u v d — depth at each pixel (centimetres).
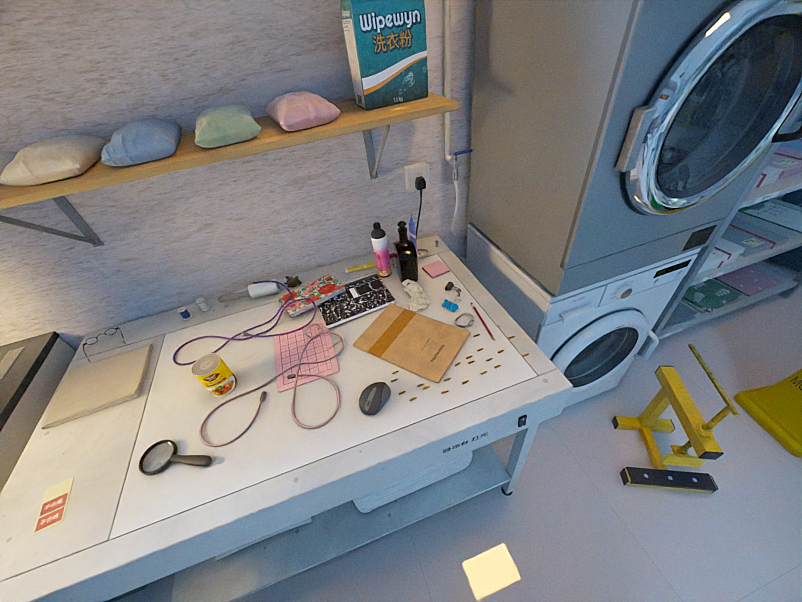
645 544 122.5
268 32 87.4
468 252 147.8
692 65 60.3
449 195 135.8
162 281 119.4
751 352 176.0
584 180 76.0
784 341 178.7
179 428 85.9
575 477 141.5
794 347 175.3
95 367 104.5
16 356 109.3
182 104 90.8
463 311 105.8
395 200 129.3
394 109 85.2
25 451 85.9
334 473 72.9
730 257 152.2
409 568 125.1
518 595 116.1
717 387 108.5
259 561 115.1
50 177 69.9
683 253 106.6
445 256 129.3
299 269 134.5
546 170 86.6
